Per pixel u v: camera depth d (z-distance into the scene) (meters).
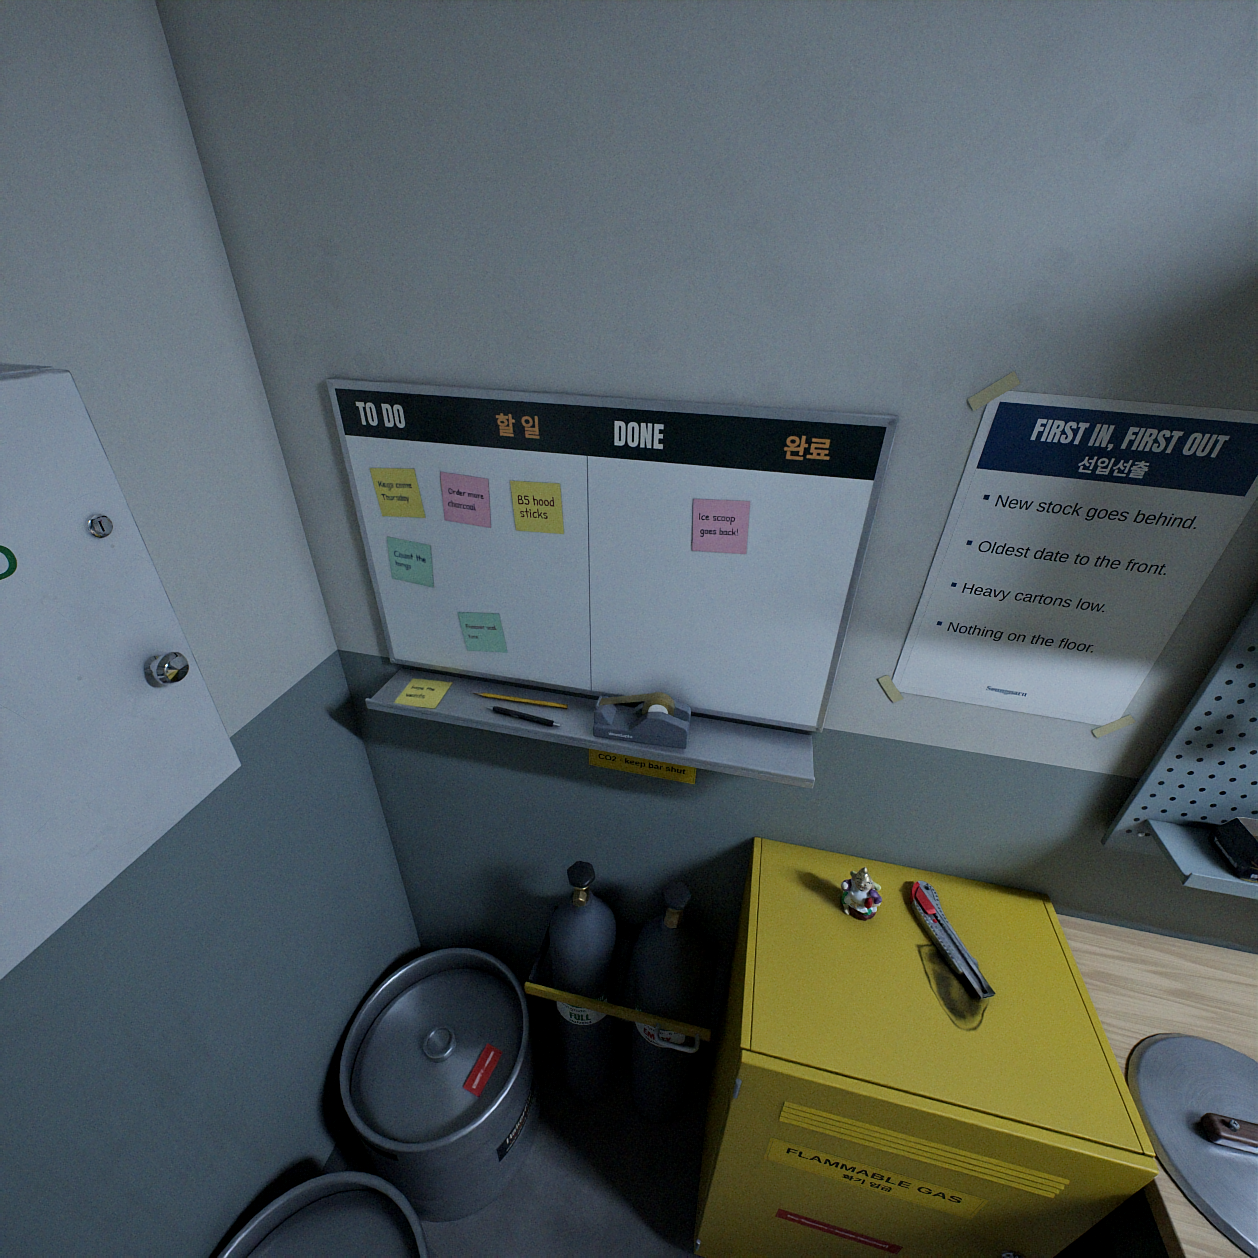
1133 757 0.850
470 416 0.808
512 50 0.612
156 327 0.711
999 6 0.521
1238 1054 0.834
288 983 1.103
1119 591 0.740
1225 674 0.736
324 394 0.855
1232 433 0.634
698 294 0.684
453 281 0.738
